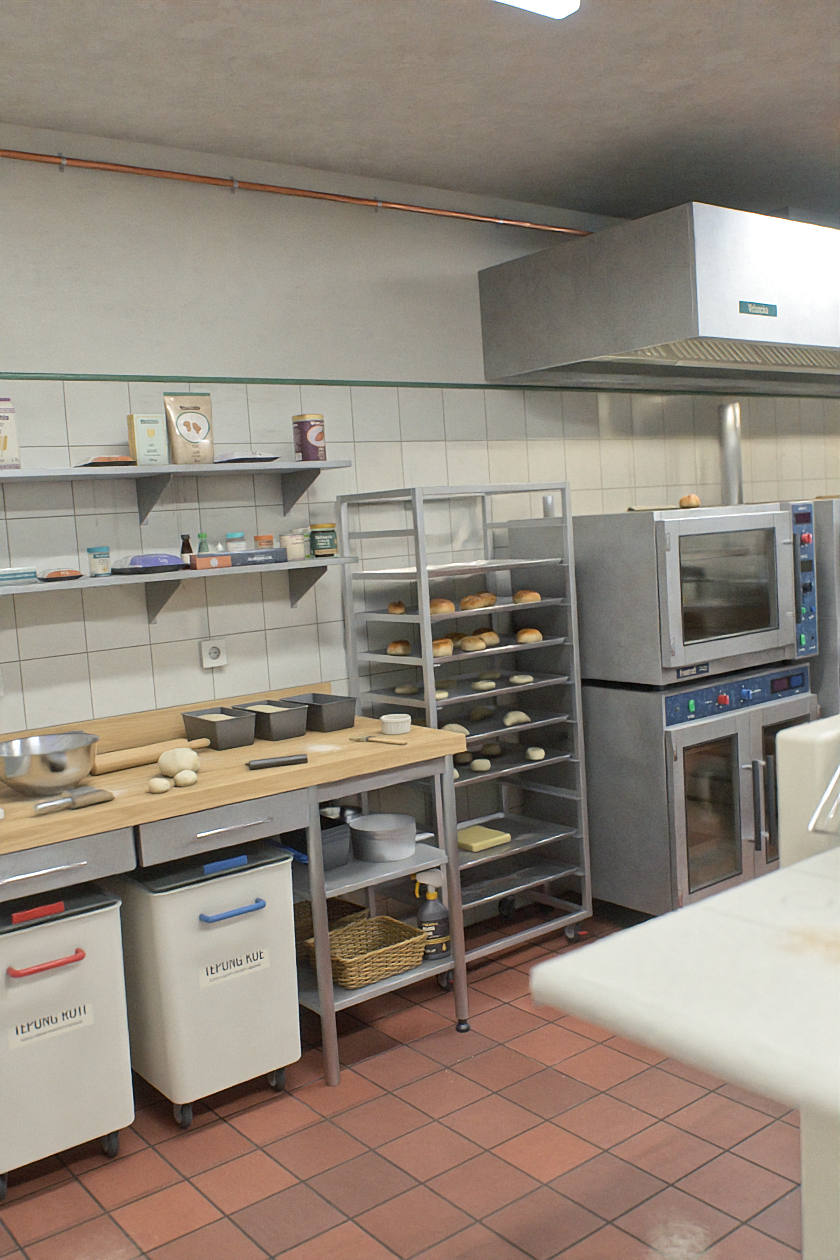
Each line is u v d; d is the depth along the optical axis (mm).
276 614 3725
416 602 4073
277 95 3083
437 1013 3524
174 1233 2471
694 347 4408
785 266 3688
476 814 4282
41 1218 2553
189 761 2946
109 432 3355
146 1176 2705
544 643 3851
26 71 2798
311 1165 2713
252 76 2940
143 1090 3140
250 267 3619
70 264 3263
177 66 2841
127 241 3365
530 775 4308
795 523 4099
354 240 3855
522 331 4035
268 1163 2733
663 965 1531
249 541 3654
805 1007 1371
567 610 3907
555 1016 3447
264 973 2953
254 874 2919
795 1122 2753
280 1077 3060
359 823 3458
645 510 4213
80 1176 2720
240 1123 2931
